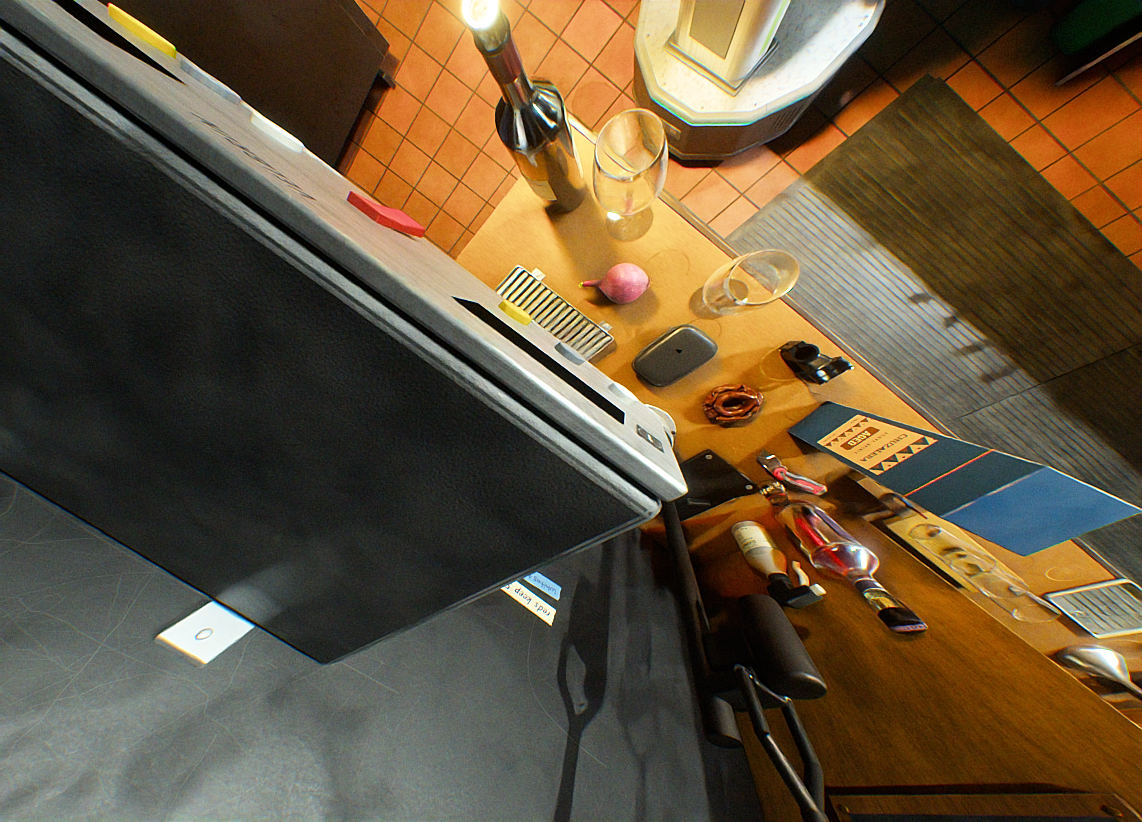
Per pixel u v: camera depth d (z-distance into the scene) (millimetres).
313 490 144
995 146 928
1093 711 288
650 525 736
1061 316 1052
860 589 439
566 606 430
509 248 547
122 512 196
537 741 286
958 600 409
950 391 1209
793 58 782
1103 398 1118
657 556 698
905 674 384
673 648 494
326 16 912
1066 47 823
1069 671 658
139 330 125
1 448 195
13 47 90
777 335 514
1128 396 1100
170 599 220
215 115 115
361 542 153
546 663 349
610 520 113
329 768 205
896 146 970
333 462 133
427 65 1139
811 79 790
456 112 1179
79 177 101
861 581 444
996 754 301
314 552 166
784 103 821
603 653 406
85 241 112
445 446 116
